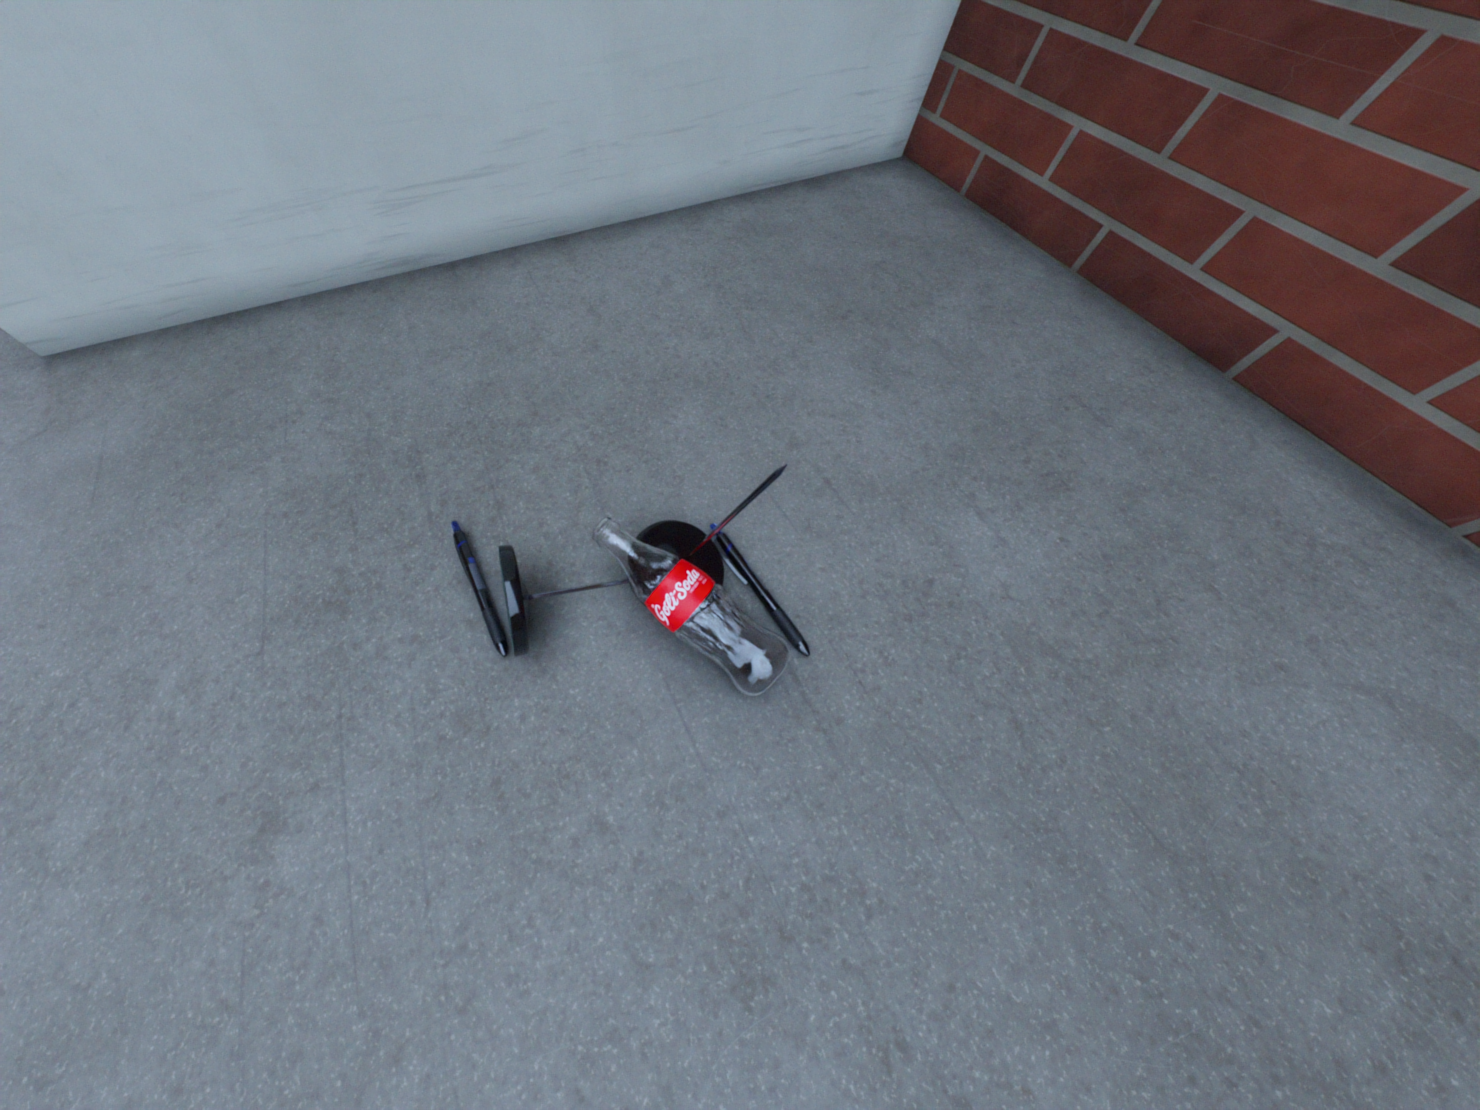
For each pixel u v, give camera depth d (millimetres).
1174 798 323
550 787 335
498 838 321
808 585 407
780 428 497
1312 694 354
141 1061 271
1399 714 346
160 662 387
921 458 473
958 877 304
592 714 359
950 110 690
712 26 560
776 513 445
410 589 415
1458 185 364
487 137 568
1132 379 520
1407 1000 271
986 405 506
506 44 509
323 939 296
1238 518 430
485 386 539
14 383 560
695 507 450
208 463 492
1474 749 333
